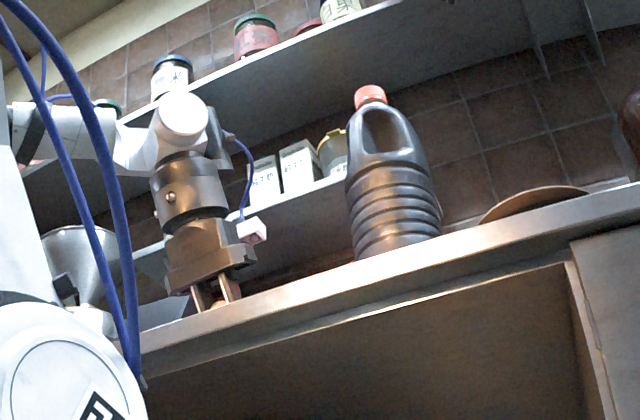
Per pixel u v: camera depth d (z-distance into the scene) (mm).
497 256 612
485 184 1268
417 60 1344
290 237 1364
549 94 1229
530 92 1255
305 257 1436
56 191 1762
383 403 943
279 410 955
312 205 1263
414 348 774
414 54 1328
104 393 309
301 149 1382
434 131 1362
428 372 842
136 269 1729
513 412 1001
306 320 732
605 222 549
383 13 1225
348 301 694
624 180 1103
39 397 282
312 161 1371
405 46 1308
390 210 703
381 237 699
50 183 1728
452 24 1236
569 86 1206
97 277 1471
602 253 556
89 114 249
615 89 1144
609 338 536
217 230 788
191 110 782
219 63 1788
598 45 1129
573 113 1190
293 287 709
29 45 2320
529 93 1256
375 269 661
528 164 1224
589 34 1163
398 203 700
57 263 1453
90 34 2202
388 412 980
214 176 808
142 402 339
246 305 735
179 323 780
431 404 954
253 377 841
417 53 1325
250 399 911
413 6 1200
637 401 510
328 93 1453
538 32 1223
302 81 1419
